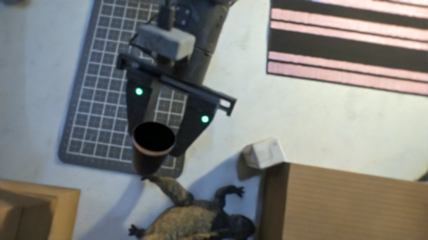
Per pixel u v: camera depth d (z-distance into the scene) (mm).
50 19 426
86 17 426
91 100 402
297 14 427
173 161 388
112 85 406
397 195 268
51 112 402
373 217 265
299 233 262
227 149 394
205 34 214
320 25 424
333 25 424
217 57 416
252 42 421
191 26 208
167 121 397
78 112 399
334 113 403
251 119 401
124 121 397
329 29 423
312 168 272
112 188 384
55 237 332
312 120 401
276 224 290
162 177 350
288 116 402
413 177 388
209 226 292
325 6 429
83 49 415
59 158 388
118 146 391
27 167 389
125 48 415
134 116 257
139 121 257
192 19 207
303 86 410
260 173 389
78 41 420
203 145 395
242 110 403
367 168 390
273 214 309
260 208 381
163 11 166
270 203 332
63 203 340
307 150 394
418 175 389
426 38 421
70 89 407
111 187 385
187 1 205
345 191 268
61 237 345
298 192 268
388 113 403
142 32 163
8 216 247
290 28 422
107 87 405
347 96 407
